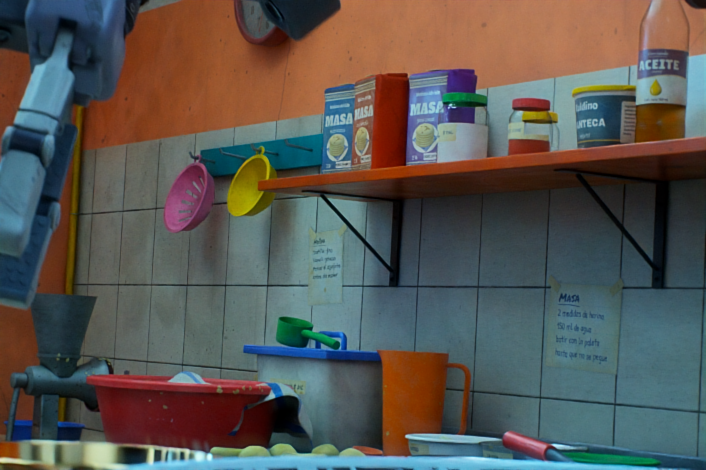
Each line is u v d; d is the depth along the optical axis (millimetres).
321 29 3794
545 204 3089
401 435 3107
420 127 3195
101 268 4684
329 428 3205
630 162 2569
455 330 3291
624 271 2898
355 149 3324
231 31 4150
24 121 605
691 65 2798
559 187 3028
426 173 2944
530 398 3085
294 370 3282
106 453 583
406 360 3106
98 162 4752
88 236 4773
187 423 2957
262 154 3839
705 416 2713
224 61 4169
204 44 4265
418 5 3479
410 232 3444
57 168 654
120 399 2990
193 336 4200
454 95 3009
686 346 2761
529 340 3099
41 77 618
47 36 628
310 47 3829
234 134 4099
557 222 3057
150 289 4420
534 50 3149
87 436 4681
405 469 561
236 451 2764
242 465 520
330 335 3353
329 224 3706
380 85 3250
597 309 2947
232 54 4137
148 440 2974
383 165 3248
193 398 2948
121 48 662
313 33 3822
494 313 3192
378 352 3174
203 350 4151
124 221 4582
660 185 2828
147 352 4407
